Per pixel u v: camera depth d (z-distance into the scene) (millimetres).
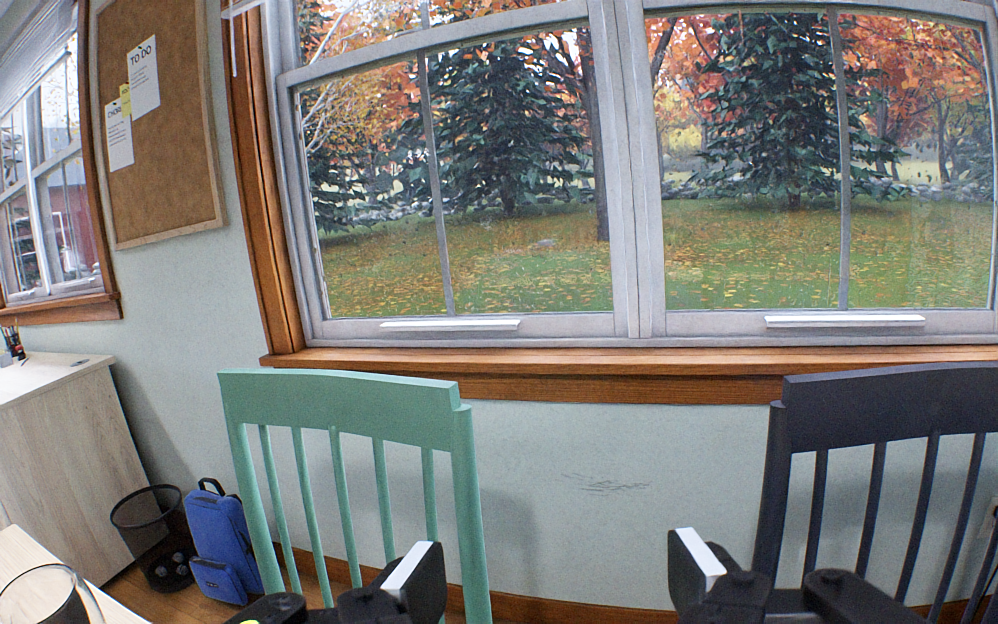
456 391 518
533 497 1075
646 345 940
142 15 1019
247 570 1278
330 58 977
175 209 1154
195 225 1134
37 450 1122
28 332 1738
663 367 854
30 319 1664
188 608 1252
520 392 988
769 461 444
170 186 1139
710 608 75
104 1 1068
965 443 736
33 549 423
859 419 417
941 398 395
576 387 948
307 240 1137
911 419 408
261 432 650
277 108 1046
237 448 657
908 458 787
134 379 1464
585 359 917
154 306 1313
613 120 851
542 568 1131
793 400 422
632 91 810
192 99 1039
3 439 1012
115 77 1108
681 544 121
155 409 1466
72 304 1425
